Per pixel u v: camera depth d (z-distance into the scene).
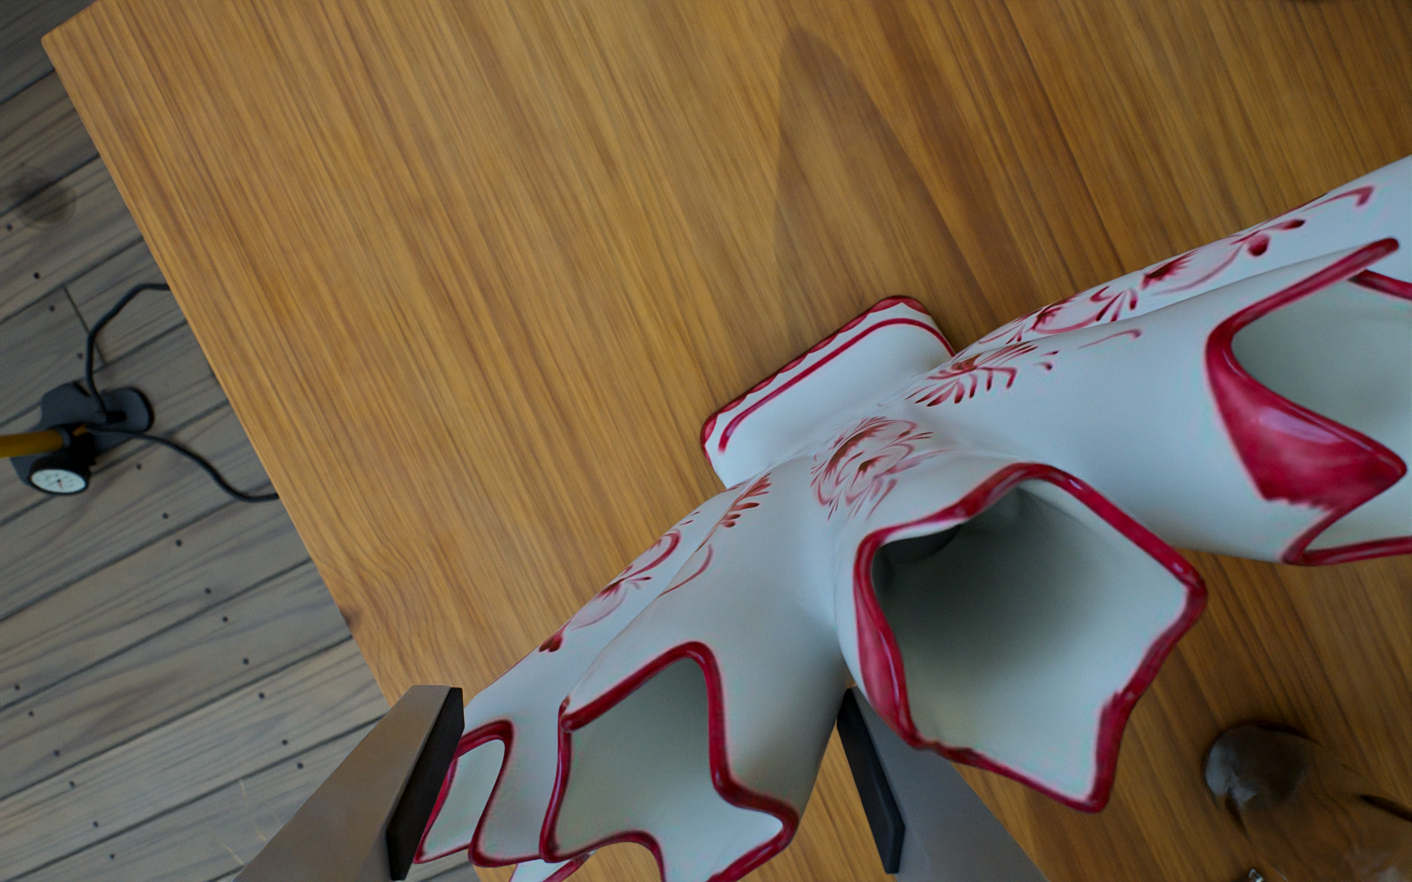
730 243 0.259
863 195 0.252
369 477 0.284
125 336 1.151
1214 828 0.267
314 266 0.275
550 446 0.275
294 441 0.285
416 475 0.282
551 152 0.261
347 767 0.107
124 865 1.278
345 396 0.281
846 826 0.282
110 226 1.131
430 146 0.265
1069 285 0.249
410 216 0.269
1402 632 0.252
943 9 0.242
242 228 0.276
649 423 0.270
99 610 1.219
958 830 0.100
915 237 0.252
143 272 1.135
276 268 0.277
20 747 1.269
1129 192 0.243
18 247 1.151
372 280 0.274
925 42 0.244
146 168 0.277
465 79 0.261
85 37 0.273
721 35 0.250
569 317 0.268
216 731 1.225
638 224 0.261
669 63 0.253
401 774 0.106
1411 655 0.253
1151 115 0.240
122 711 1.239
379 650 0.293
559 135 0.260
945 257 0.252
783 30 0.248
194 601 1.198
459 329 0.273
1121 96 0.240
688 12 0.250
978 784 0.274
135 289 1.130
